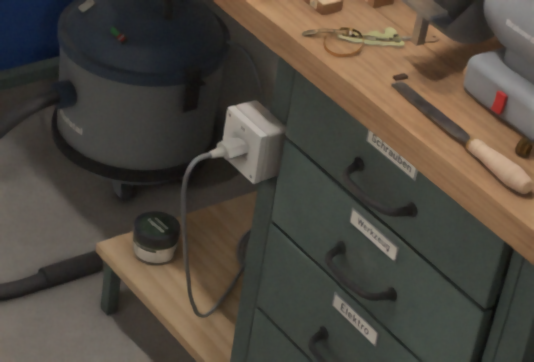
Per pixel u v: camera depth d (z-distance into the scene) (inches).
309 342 86.23
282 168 86.33
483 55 76.69
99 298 114.23
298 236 86.84
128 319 112.77
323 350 87.86
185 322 103.85
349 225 82.55
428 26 77.40
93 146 119.97
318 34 80.59
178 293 106.18
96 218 121.92
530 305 73.48
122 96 116.32
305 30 80.75
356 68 78.31
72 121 120.37
